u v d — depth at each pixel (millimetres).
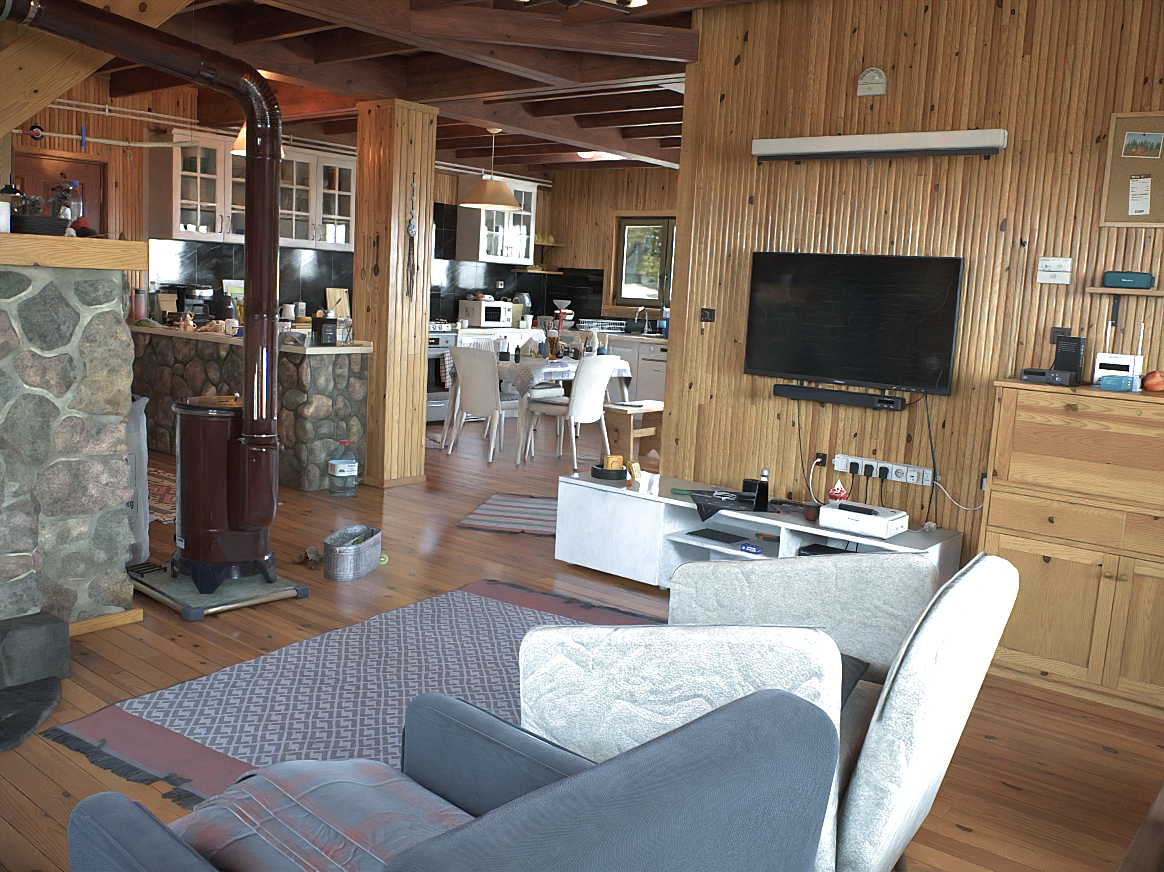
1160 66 3658
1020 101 3975
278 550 4992
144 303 7592
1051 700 3587
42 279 3465
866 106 4373
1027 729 3325
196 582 4104
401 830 1513
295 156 8242
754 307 4670
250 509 3980
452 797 1778
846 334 4399
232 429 4054
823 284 4448
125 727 2970
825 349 4466
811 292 4486
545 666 2076
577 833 990
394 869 917
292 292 8798
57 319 3505
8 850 2312
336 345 6443
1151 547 3421
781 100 4620
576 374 7437
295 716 3121
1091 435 3516
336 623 3995
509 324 10427
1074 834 2657
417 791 1714
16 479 3213
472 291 10478
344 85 6023
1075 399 3540
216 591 4141
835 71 4447
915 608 2326
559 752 1662
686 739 1193
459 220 10163
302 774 1662
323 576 4598
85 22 3197
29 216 3392
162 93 7659
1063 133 3887
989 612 1855
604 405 7981
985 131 3860
